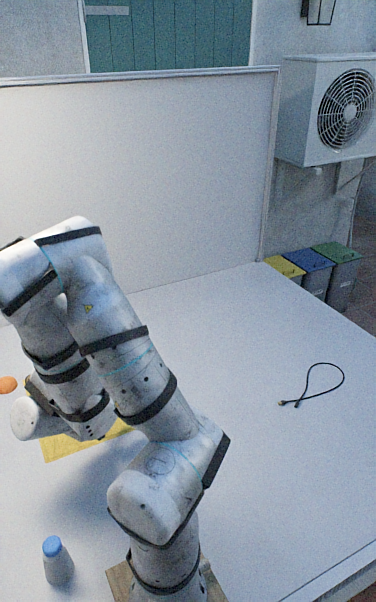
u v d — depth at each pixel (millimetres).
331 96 2282
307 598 910
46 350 735
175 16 2012
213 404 1372
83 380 820
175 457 684
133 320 681
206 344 1631
